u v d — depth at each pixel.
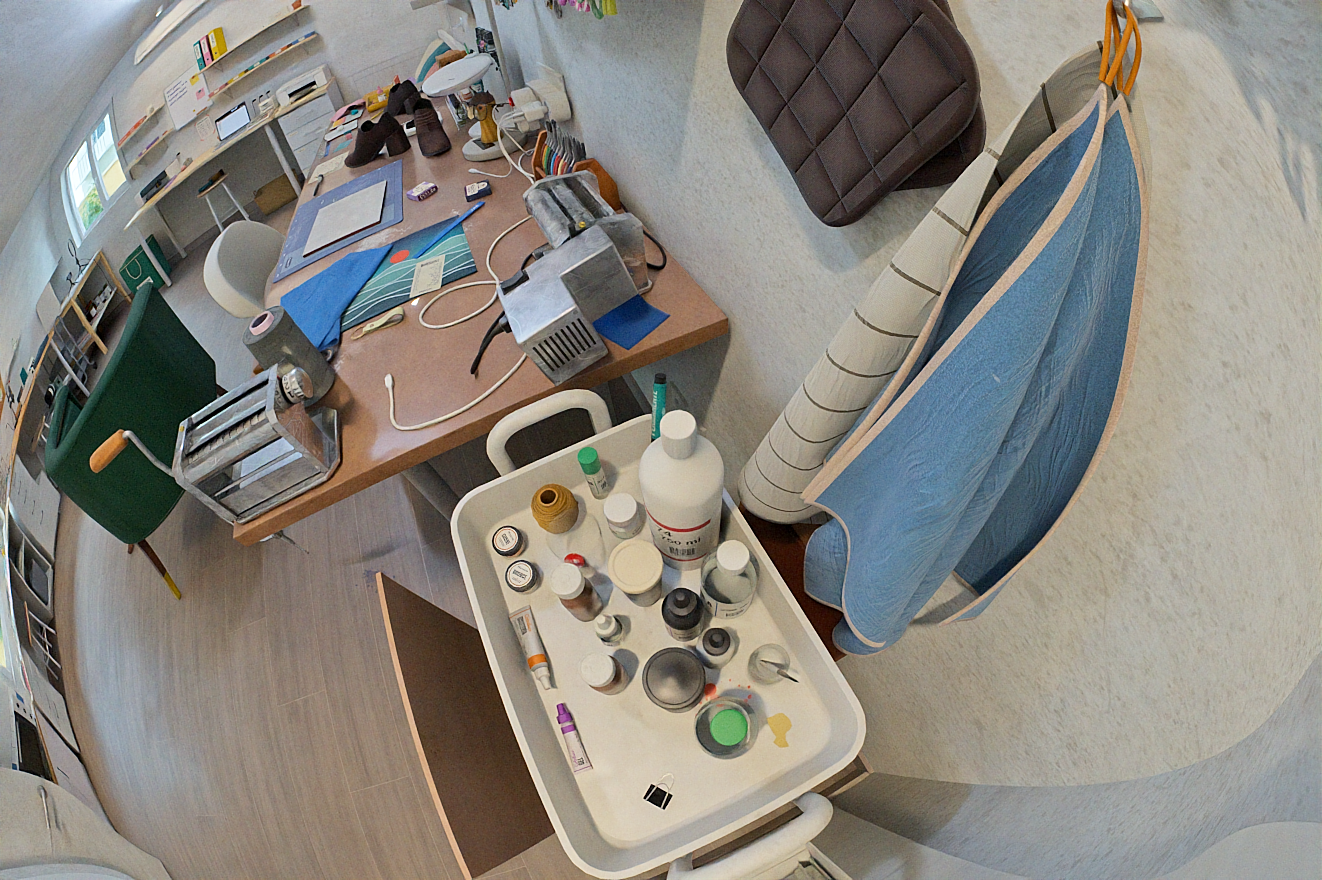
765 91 0.335
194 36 1.503
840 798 0.790
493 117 0.970
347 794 0.889
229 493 0.492
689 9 0.393
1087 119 0.135
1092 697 0.269
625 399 1.526
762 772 0.422
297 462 0.500
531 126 0.972
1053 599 0.298
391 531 1.313
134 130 1.597
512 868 0.813
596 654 0.420
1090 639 0.266
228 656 1.080
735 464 0.917
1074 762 0.293
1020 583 0.331
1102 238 0.155
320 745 0.957
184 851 0.600
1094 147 0.128
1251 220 0.078
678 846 0.338
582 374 0.602
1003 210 0.202
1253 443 0.118
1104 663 0.254
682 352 0.933
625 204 0.863
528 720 0.426
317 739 0.966
